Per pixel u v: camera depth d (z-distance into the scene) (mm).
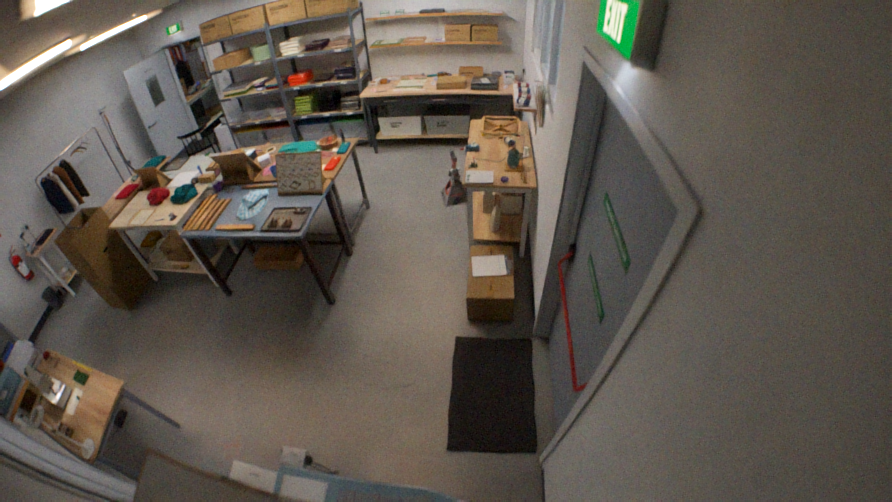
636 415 779
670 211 877
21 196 1944
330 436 2161
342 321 2836
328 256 3344
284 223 2326
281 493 1177
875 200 216
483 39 3955
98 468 1159
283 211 2493
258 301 2924
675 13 569
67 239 2073
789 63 309
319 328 2774
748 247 429
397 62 4385
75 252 1996
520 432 2256
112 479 1146
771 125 364
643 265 1052
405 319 2881
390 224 3681
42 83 1924
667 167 660
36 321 2199
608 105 1366
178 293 2913
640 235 1080
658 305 720
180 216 2410
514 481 2025
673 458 574
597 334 1503
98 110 2906
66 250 1977
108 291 2443
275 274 3159
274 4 3242
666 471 589
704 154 539
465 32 3888
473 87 4027
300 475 1249
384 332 2785
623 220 1235
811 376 290
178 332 2598
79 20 751
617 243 1287
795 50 293
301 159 2554
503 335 2804
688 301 596
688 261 602
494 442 2202
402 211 3830
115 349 2345
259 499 482
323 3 3334
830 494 217
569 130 1647
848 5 195
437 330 2820
